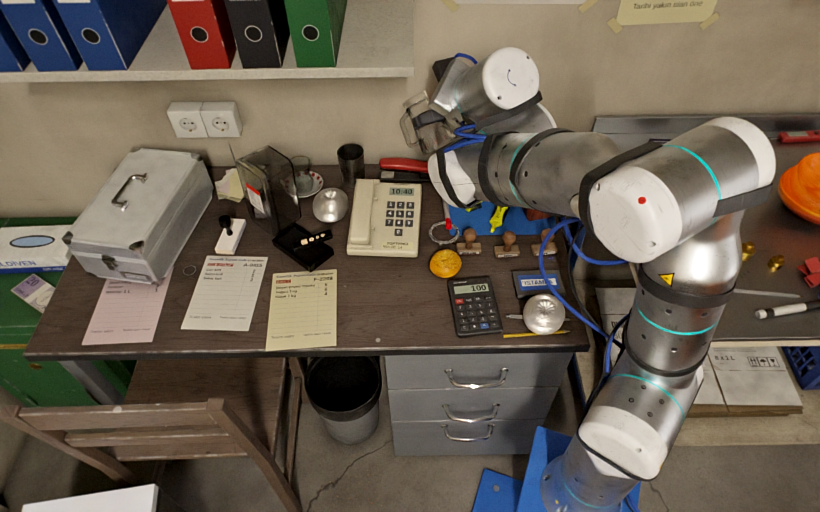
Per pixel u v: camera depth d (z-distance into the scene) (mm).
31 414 997
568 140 656
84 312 1240
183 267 1320
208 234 1387
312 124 1451
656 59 1322
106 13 938
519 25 1251
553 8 1222
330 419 1606
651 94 1397
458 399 1400
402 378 1308
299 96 1385
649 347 736
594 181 582
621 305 1818
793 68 1346
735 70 1348
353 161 1415
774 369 1667
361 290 1273
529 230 1383
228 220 1325
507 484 1713
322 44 973
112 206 1268
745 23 1256
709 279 622
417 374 1294
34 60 988
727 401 1603
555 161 652
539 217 1399
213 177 1522
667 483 1724
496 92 861
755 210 1288
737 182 558
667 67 1339
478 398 1397
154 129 1456
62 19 933
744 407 1599
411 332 1201
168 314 1235
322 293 1268
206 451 1342
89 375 1321
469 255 1338
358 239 1306
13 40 982
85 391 1630
